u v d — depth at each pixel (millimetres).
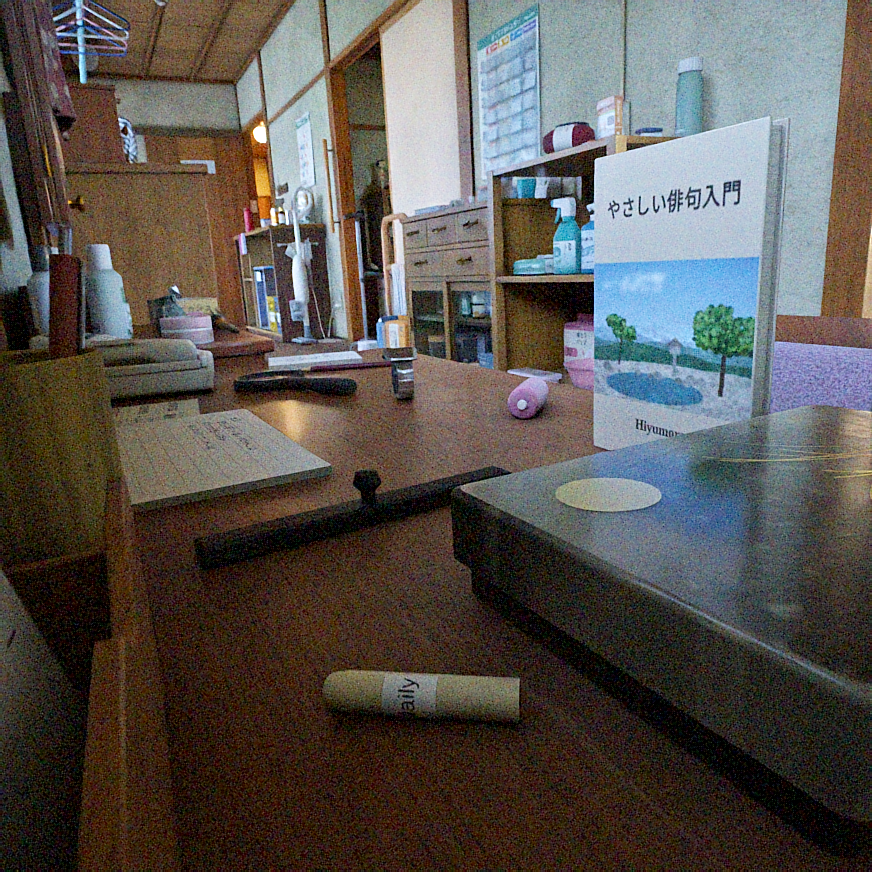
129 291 1992
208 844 177
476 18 3084
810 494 259
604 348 496
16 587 222
